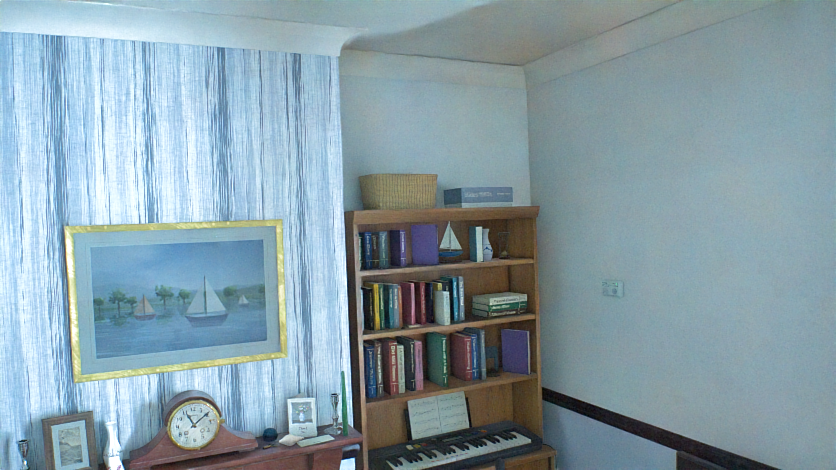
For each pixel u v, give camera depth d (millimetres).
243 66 2248
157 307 2111
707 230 2209
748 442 2086
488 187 2770
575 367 2899
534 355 2901
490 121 3051
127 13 2028
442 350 2710
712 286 2199
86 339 2015
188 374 2168
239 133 2244
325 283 2391
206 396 2092
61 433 1924
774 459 1999
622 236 2591
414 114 2867
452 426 2877
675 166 2325
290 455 2131
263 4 2056
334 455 2251
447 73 2927
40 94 1959
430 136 2904
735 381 2127
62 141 1989
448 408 2889
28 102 1944
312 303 2368
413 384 2669
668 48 2325
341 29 2338
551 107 2974
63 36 1986
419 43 2589
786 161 1926
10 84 1920
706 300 2225
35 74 1951
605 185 2669
